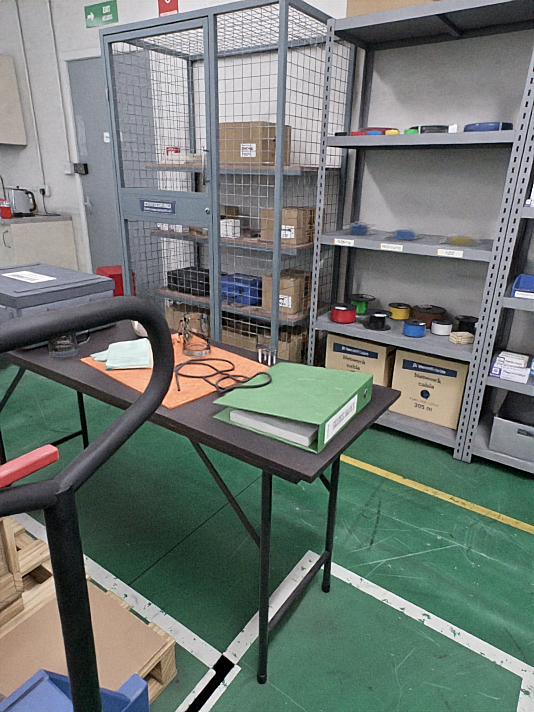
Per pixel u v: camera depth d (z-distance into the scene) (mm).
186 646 1429
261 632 1269
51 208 4489
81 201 4192
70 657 589
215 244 2568
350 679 1351
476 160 2375
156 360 599
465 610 1572
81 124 3934
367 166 2687
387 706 1289
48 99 4077
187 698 1294
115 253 4150
